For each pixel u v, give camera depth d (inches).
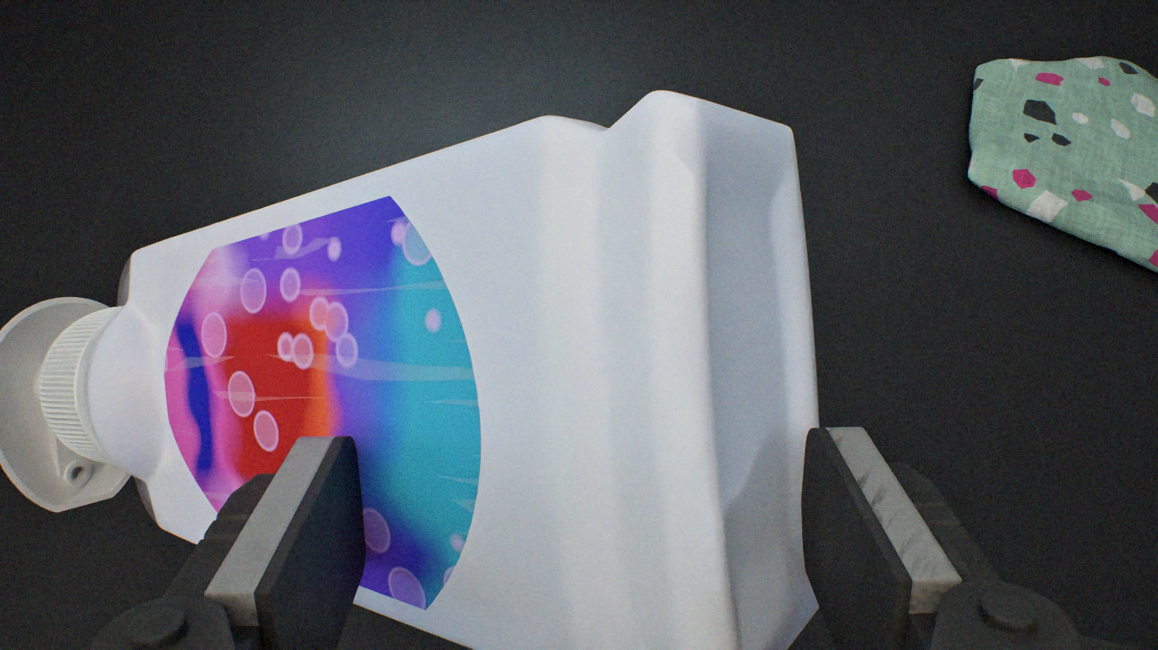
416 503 4.82
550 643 4.44
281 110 19.16
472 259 4.46
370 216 4.97
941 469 14.49
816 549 4.82
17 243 16.66
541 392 4.20
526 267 4.24
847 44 21.32
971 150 18.61
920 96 20.24
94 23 20.79
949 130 19.57
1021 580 13.39
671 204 3.89
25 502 13.55
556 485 4.22
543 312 4.19
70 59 19.96
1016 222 17.94
